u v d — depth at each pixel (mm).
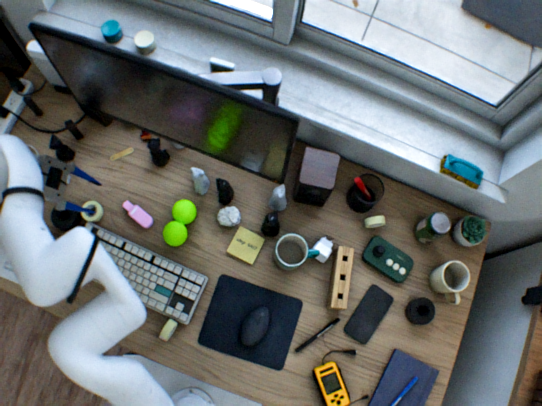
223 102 732
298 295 1162
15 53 1241
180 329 1102
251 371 1104
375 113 1093
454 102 1082
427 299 1169
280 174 957
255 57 1082
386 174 1292
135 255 1106
